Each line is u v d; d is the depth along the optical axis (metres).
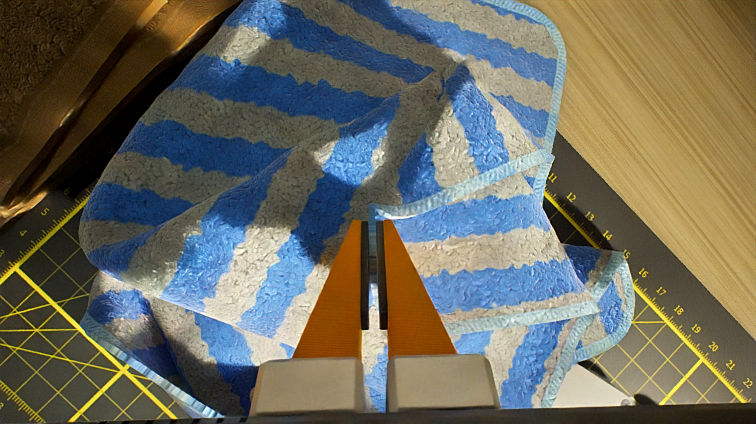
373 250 0.109
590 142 0.155
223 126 0.122
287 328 0.122
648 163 0.157
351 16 0.134
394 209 0.114
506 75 0.147
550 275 0.125
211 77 0.119
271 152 0.123
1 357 0.137
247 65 0.120
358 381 0.070
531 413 0.051
